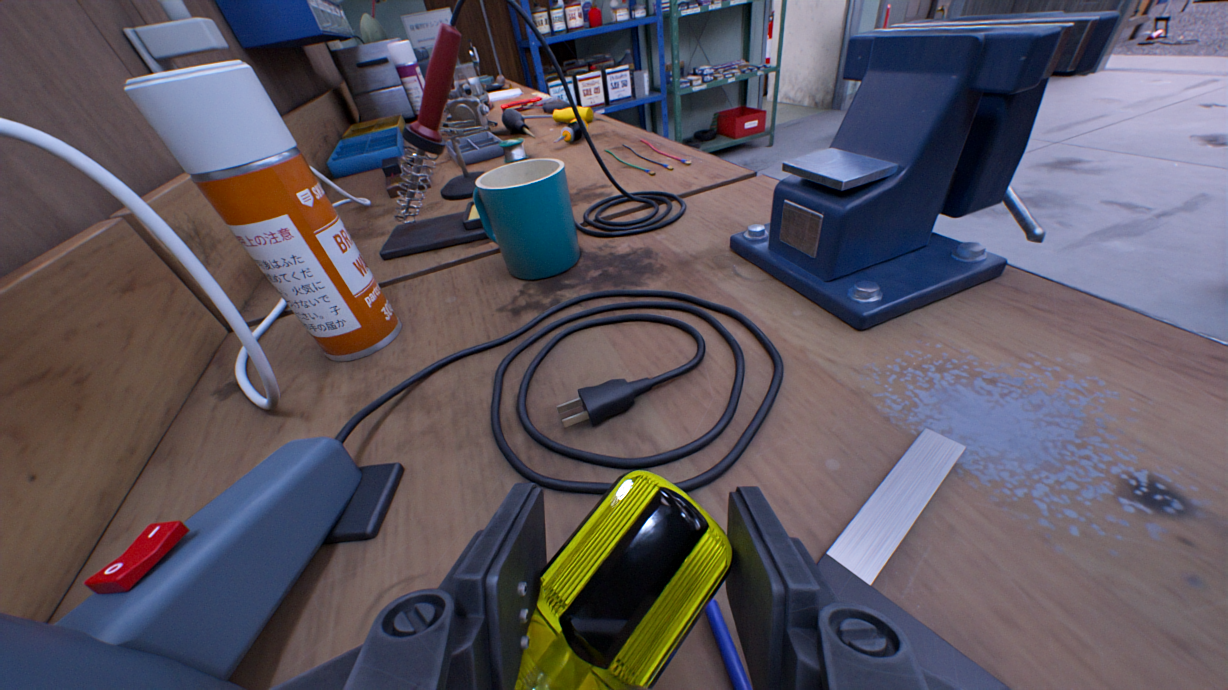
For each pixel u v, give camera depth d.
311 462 0.209
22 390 0.235
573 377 0.294
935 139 0.266
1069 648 0.147
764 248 0.363
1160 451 0.195
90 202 0.346
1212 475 0.183
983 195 0.317
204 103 0.236
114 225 0.334
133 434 0.288
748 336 0.300
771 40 4.444
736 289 0.348
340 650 0.181
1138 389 0.221
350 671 0.064
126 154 0.403
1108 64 3.854
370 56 1.229
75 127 0.358
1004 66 0.233
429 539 0.215
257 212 0.271
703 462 0.226
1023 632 0.152
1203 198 1.948
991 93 0.280
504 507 0.097
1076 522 0.177
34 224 0.295
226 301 0.232
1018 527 0.179
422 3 2.554
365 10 2.484
